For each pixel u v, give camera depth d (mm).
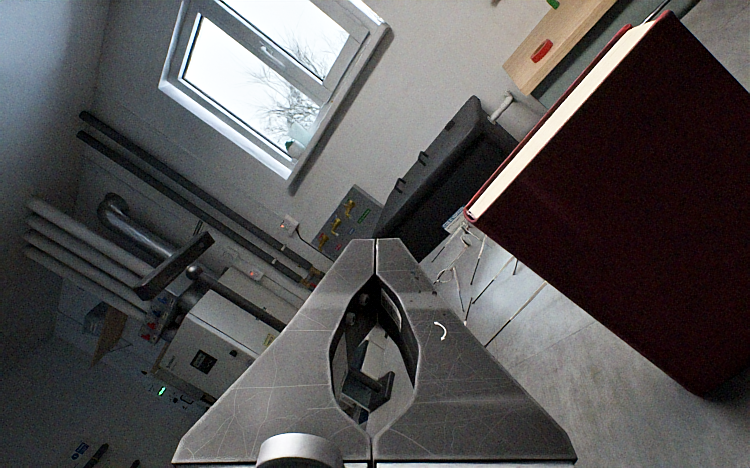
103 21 1640
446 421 80
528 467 72
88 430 2962
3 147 1598
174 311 2175
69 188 2165
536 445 75
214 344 2020
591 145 204
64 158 1970
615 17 878
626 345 338
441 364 91
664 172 207
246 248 2124
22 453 2671
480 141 1120
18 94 1502
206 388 2291
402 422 80
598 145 204
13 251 2083
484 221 225
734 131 198
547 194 215
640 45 186
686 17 602
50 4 1385
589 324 388
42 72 1535
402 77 1526
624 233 221
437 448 75
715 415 250
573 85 227
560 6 1184
